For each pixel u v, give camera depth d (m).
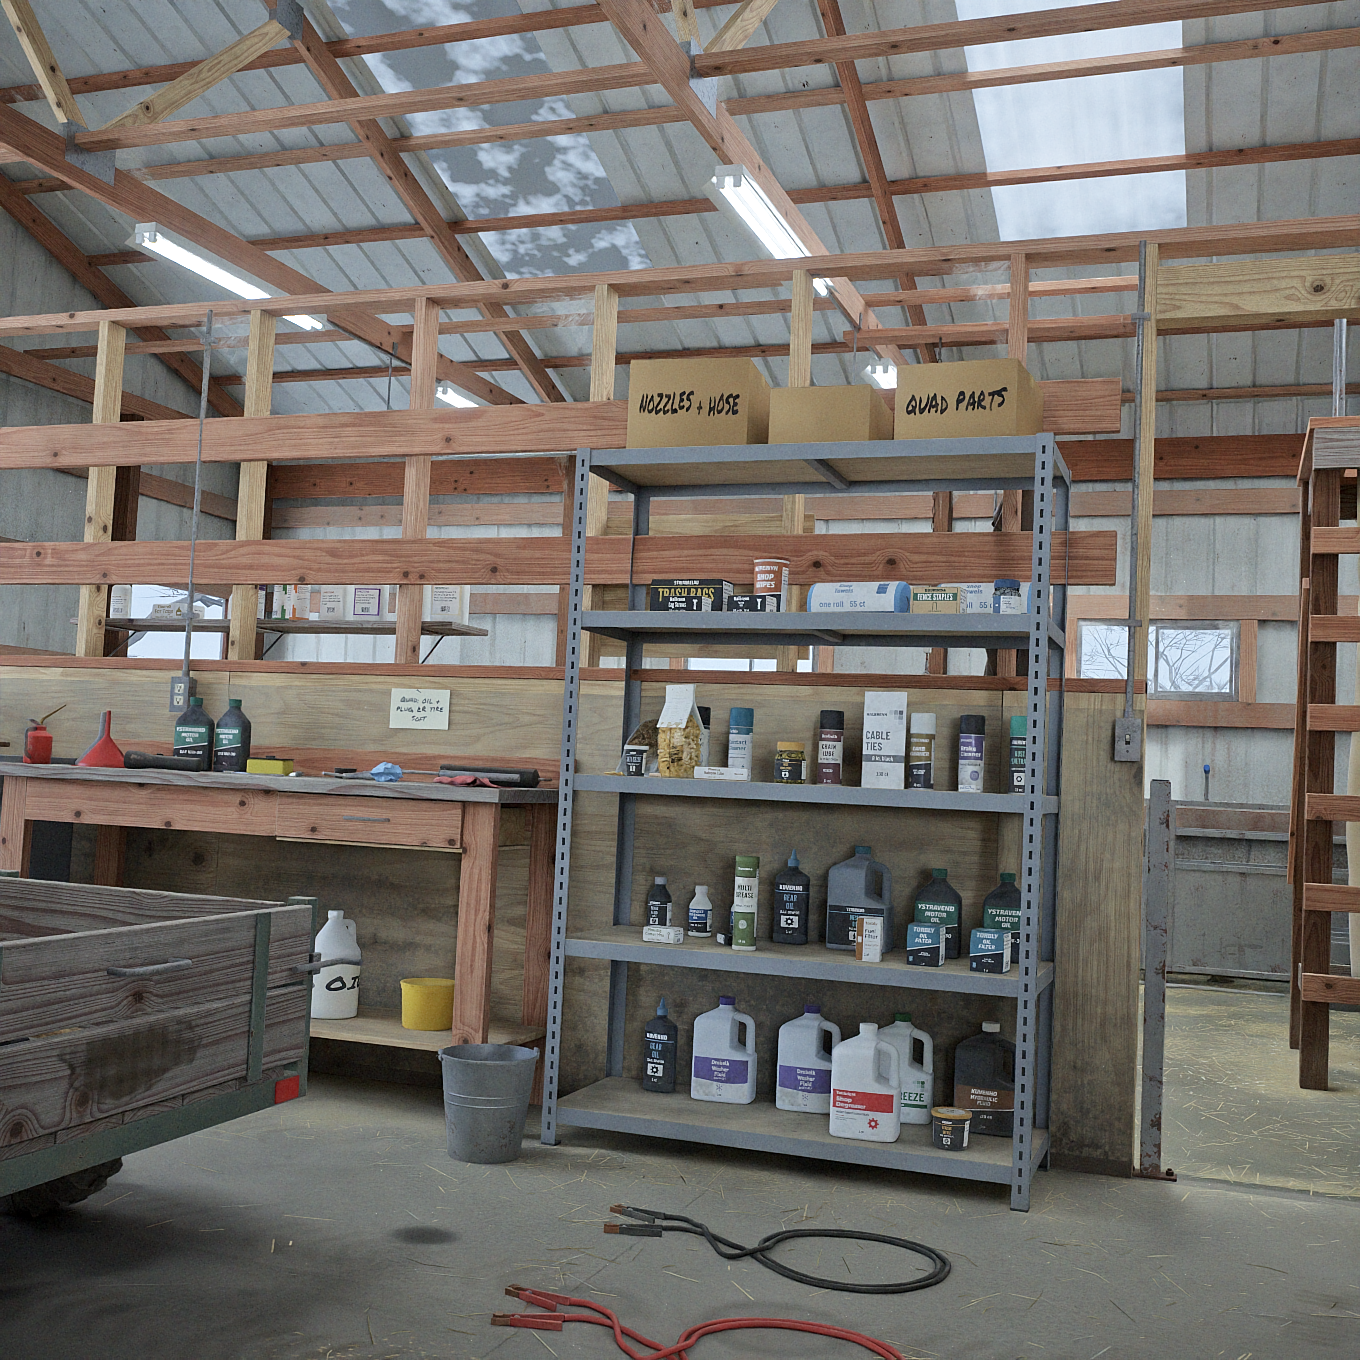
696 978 4.236
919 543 4.084
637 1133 3.787
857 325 6.934
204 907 2.840
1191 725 8.642
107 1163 3.058
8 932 2.994
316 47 7.075
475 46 7.086
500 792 3.944
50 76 5.505
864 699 4.131
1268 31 6.300
